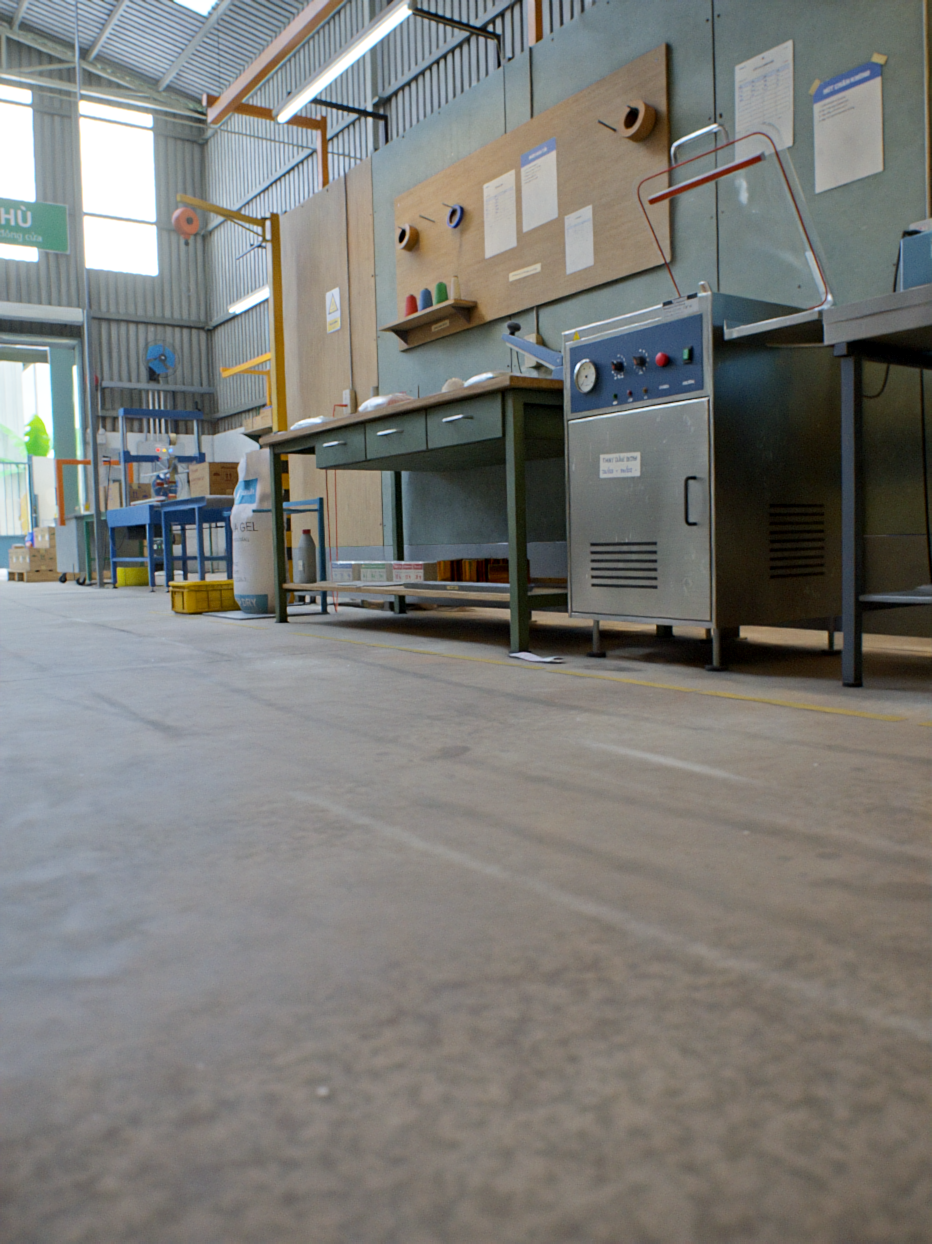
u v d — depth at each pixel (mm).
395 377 4684
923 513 2561
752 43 2893
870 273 2637
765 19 2849
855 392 2069
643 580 2551
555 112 3610
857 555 2098
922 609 2581
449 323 4262
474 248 4077
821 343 2237
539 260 3742
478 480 4185
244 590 4750
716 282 3071
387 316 4708
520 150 3791
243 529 4727
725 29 2970
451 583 3460
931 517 2544
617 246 3397
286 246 5564
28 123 12835
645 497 2526
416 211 4418
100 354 13542
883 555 2664
